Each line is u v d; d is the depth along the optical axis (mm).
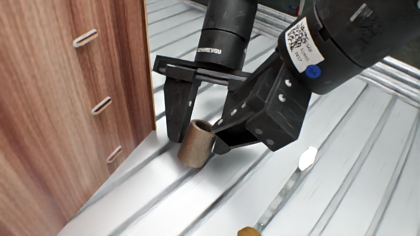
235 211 303
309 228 291
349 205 313
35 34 179
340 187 345
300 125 172
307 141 385
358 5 147
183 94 330
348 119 425
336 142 386
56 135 229
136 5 264
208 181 330
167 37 582
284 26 613
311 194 322
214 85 467
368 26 149
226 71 318
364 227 292
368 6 144
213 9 313
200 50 317
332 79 183
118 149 320
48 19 184
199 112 416
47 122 215
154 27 614
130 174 340
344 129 407
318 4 172
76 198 280
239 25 308
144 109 347
